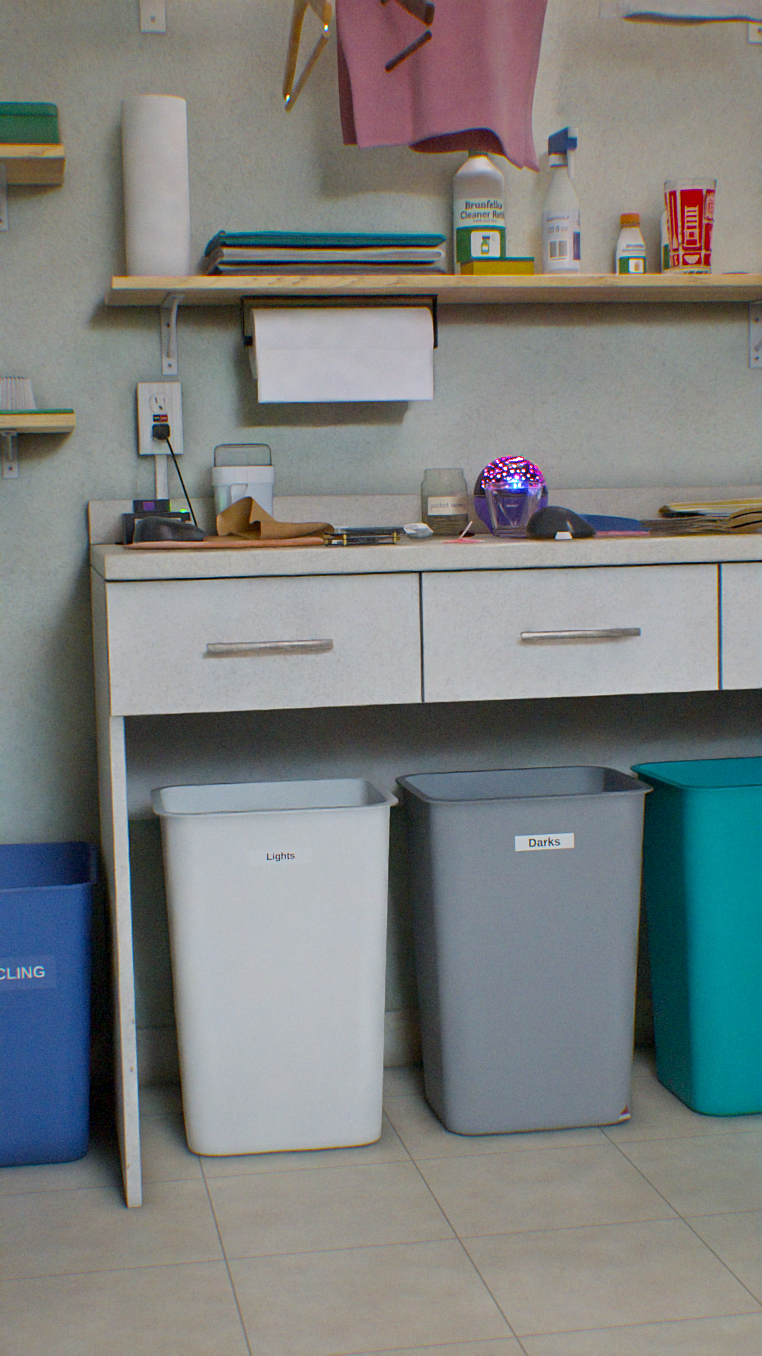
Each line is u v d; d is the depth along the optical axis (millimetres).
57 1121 2833
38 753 3149
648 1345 2194
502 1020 2897
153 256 2942
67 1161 2846
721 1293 2330
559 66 3194
